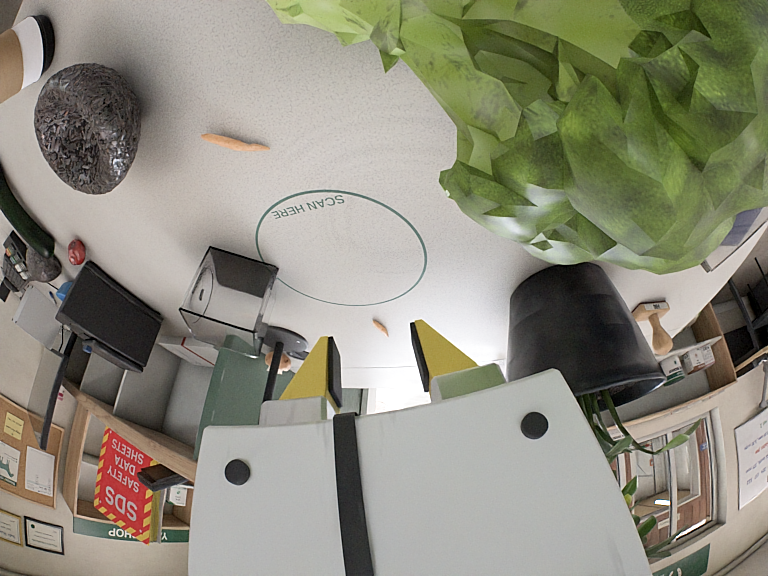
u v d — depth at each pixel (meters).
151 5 0.071
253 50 0.113
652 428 1.348
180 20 0.087
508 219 0.064
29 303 0.412
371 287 0.297
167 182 0.187
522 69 0.064
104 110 0.082
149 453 0.315
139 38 0.086
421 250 0.246
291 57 0.120
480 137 0.066
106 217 0.216
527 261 0.248
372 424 0.056
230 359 0.415
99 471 0.392
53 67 0.066
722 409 1.088
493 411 0.055
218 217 0.222
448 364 0.090
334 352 0.106
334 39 0.113
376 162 0.178
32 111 0.083
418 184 0.191
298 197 0.204
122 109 0.093
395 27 0.058
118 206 0.204
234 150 0.169
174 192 0.196
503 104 0.056
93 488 0.778
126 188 0.187
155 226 0.230
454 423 0.055
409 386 0.606
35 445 0.501
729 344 1.278
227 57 0.114
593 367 0.166
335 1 0.060
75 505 0.503
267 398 0.365
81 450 0.718
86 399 0.438
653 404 1.436
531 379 0.060
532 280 0.258
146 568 0.781
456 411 0.057
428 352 0.096
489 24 0.052
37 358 0.709
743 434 0.829
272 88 0.135
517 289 0.278
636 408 1.483
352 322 0.365
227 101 0.138
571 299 0.213
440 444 0.051
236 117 0.148
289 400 0.080
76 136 0.096
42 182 0.155
